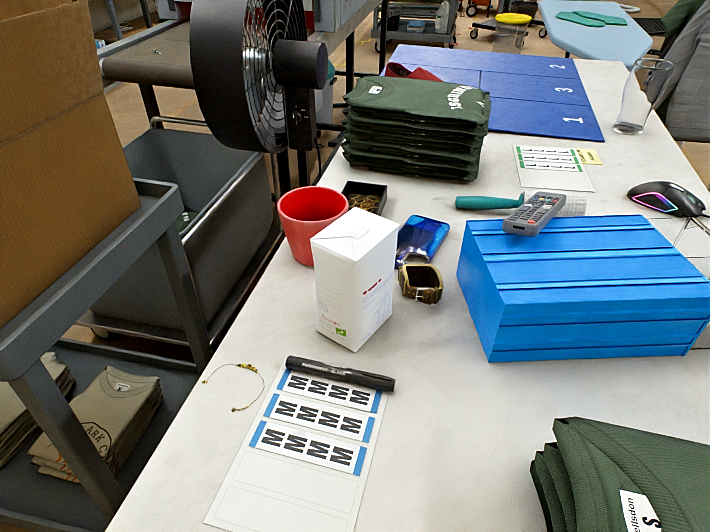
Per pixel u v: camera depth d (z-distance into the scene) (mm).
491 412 550
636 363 608
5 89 686
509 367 601
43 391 782
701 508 375
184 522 455
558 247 626
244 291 1839
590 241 637
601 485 388
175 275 1133
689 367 605
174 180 2116
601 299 549
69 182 838
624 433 424
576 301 544
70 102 809
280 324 656
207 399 561
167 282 1487
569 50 1863
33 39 707
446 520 457
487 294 597
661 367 604
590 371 597
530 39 5309
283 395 563
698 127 2117
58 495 1198
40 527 1123
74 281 785
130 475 1234
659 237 645
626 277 576
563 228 661
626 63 1666
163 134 1981
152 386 1331
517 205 859
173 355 1765
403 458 505
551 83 1426
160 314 1601
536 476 471
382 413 546
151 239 963
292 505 466
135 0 5054
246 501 469
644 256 611
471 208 879
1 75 674
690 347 608
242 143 1175
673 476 394
